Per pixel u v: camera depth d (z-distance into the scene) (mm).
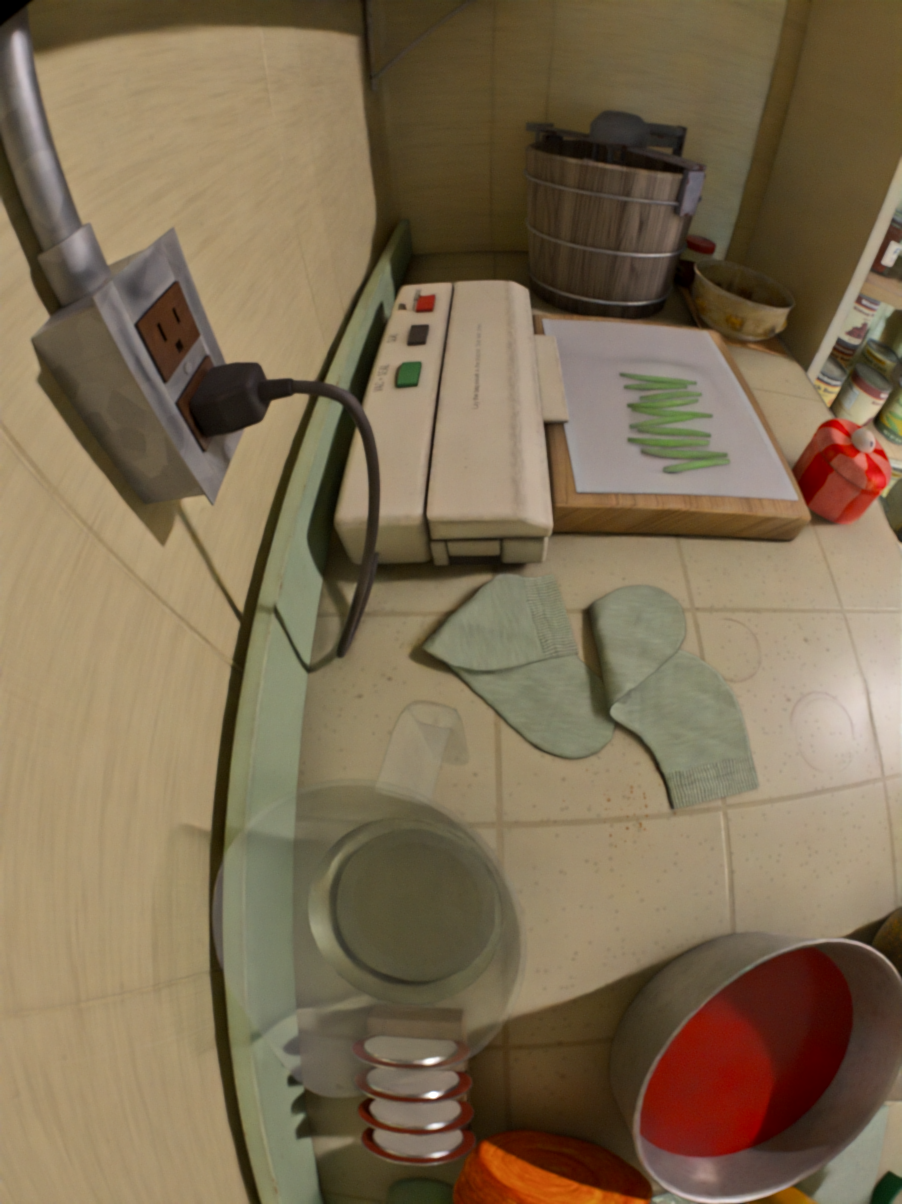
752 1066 199
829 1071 189
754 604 375
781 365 540
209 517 248
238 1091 157
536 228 477
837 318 461
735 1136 174
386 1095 169
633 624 360
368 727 326
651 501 369
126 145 90
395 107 412
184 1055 146
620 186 374
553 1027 243
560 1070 228
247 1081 162
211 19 71
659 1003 214
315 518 352
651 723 329
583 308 543
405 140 468
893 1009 173
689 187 373
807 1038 204
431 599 369
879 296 414
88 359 111
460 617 350
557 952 265
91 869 133
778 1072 194
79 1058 82
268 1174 130
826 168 354
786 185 451
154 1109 105
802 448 465
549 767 318
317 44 187
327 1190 167
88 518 147
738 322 490
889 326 705
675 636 358
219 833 242
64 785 128
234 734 250
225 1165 125
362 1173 179
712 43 285
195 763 228
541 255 505
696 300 510
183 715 221
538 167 392
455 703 335
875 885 275
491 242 654
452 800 307
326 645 351
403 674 343
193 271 183
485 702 336
